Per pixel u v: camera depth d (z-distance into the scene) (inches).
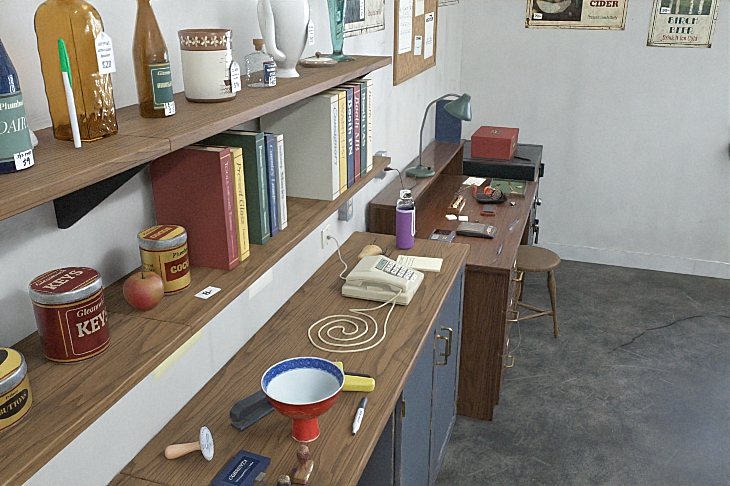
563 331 145.99
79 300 38.18
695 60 156.35
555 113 170.70
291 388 58.33
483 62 171.77
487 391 114.31
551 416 117.63
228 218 50.73
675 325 148.51
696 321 150.25
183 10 54.56
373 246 93.25
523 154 162.70
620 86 163.52
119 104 48.44
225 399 62.62
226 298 47.88
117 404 52.40
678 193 168.26
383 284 82.53
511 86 171.73
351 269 90.64
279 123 67.05
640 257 176.59
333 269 90.64
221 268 52.12
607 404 120.95
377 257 87.17
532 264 133.29
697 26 153.61
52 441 32.80
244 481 51.66
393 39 112.67
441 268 90.95
